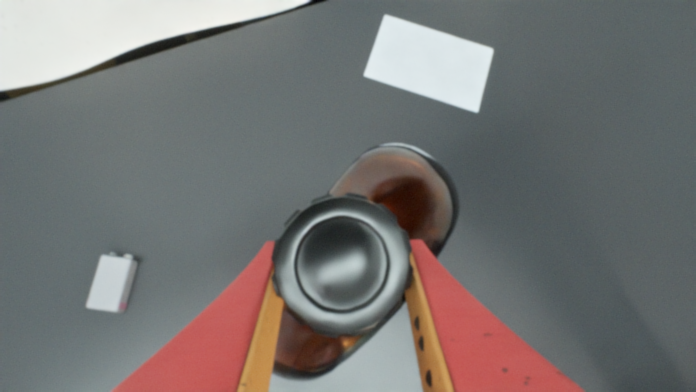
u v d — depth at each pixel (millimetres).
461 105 491
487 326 91
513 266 446
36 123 450
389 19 515
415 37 511
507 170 475
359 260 102
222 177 449
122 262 402
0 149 440
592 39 530
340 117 477
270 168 456
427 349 94
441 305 98
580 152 487
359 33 508
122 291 396
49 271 412
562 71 514
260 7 491
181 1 448
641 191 480
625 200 475
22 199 429
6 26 385
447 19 522
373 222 104
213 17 483
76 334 399
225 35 494
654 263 458
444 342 87
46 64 442
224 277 423
